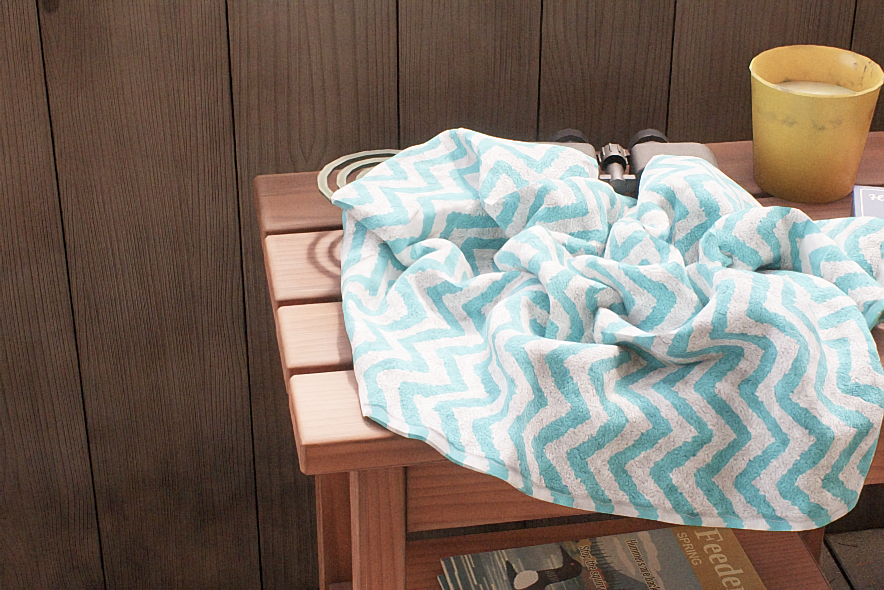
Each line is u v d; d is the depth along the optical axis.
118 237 1.553
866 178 1.442
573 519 1.799
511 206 1.260
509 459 1.094
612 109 1.574
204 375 1.638
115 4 1.447
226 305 1.605
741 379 1.143
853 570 1.816
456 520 1.216
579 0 1.516
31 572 1.715
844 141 1.370
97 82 1.478
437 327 1.205
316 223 1.369
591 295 1.185
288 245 1.336
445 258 1.240
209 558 1.744
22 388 1.612
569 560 1.551
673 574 1.534
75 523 1.696
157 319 1.600
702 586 1.520
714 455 1.141
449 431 1.111
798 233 1.240
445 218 1.279
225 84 1.499
